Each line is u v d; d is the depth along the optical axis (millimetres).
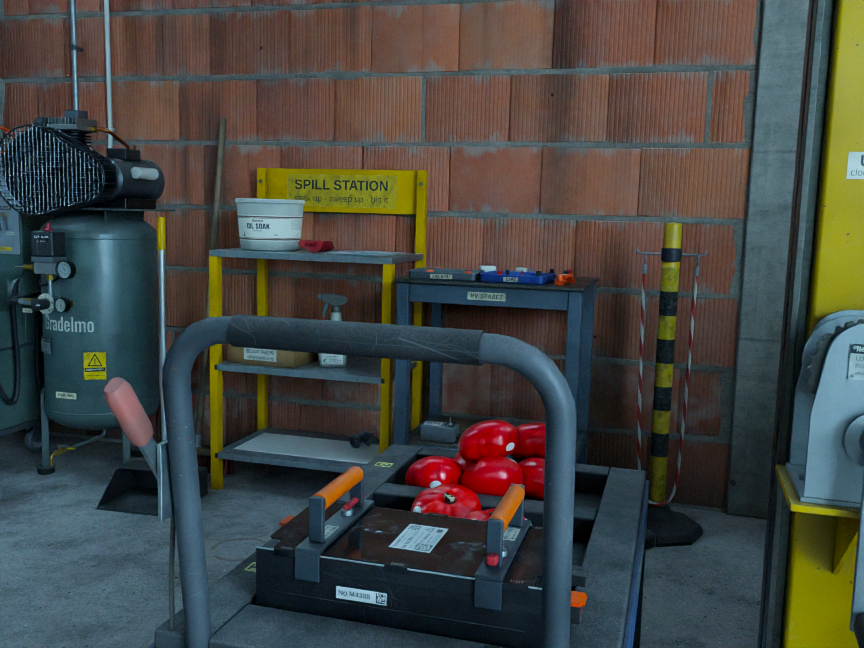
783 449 1030
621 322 2982
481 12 2991
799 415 994
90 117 3473
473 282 2619
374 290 3223
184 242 3422
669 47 2832
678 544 2649
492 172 3044
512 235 3051
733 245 2849
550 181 2991
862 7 943
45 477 3146
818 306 991
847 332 856
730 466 2917
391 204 3130
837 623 1027
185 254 3428
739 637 2086
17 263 3274
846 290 981
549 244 3018
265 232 2945
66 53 3469
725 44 2784
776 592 1067
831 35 978
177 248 3434
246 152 3301
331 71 3168
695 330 2915
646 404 2990
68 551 2490
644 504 1419
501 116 3012
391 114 3122
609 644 915
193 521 865
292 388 3367
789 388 1020
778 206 2777
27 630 2031
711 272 2878
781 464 1032
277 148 3263
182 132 3369
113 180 2925
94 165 2896
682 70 2830
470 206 3081
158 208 3437
